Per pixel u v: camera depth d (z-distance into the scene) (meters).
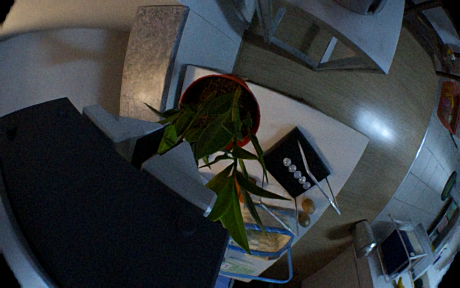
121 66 1.280
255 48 0.999
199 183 0.065
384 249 0.932
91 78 0.987
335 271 1.329
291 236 0.382
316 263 1.611
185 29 0.362
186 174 0.065
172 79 0.418
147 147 0.087
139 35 0.346
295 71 0.989
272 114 0.404
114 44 1.064
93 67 0.959
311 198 0.459
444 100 0.468
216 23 0.510
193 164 0.081
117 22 0.584
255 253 0.455
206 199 0.059
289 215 0.500
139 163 0.086
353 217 1.246
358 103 0.931
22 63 0.276
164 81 0.377
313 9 0.257
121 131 0.063
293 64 0.976
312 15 0.269
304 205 0.433
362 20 0.226
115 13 0.380
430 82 0.569
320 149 0.402
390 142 0.926
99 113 0.062
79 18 0.352
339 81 0.925
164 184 0.056
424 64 0.549
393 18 0.180
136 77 0.391
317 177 0.409
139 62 0.373
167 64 0.359
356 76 0.871
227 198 0.124
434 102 0.601
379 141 0.960
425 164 0.812
